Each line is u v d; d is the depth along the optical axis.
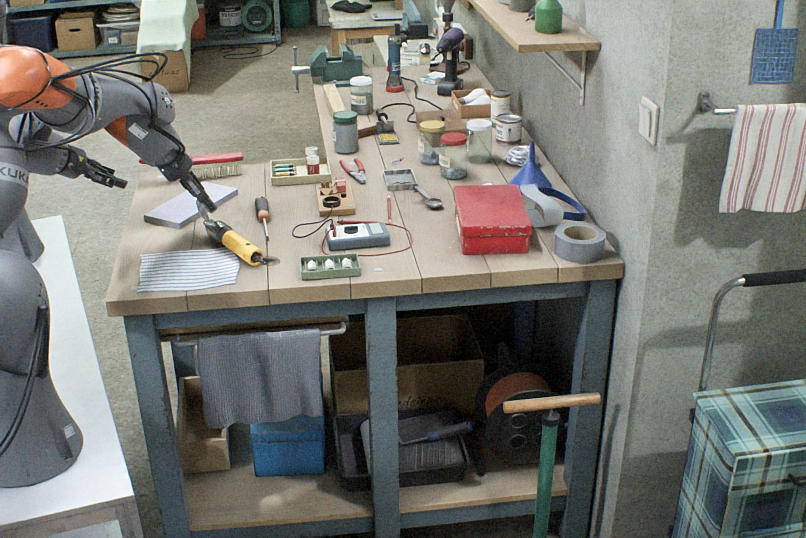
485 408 2.621
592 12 2.261
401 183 2.577
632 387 2.194
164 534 2.389
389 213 2.413
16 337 1.680
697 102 1.891
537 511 2.397
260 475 2.570
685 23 1.811
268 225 2.376
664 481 2.346
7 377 1.711
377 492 2.413
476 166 2.704
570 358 2.685
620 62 2.107
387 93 3.313
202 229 2.361
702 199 1.994
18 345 1.690
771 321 2.166
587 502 2.530
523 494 2.498
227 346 2.121
